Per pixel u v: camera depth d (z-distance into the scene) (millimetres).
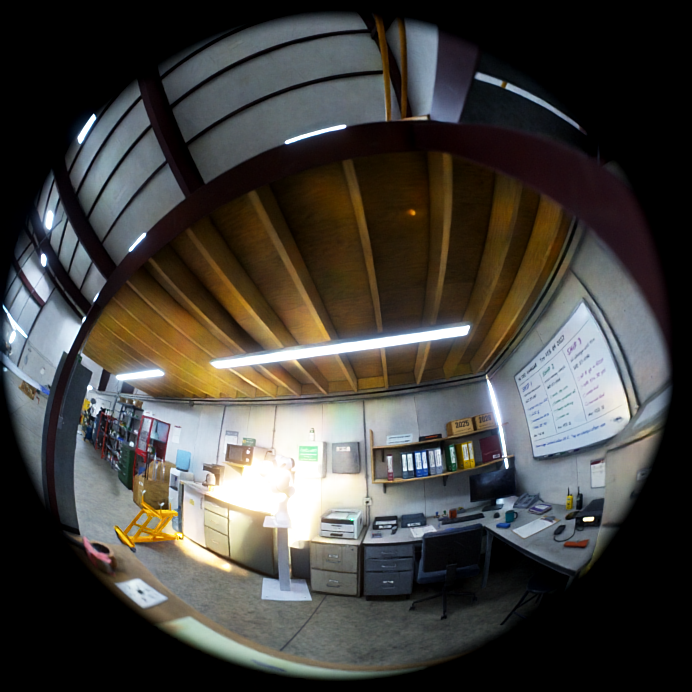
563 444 752
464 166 604
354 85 1667
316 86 1692
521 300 1139
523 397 1404
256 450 2213
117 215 2983
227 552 1226
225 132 2324
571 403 747
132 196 2672
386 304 1499
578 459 548
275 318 1556
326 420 2528
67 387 577
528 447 1236
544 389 1090
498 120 250
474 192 713
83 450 1855
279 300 1449
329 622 452
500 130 119
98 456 2332
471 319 1439
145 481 1756
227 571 960
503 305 1417
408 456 1817
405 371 2534
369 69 1247
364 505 1835
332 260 1168
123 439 2849
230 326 1551
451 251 1064
